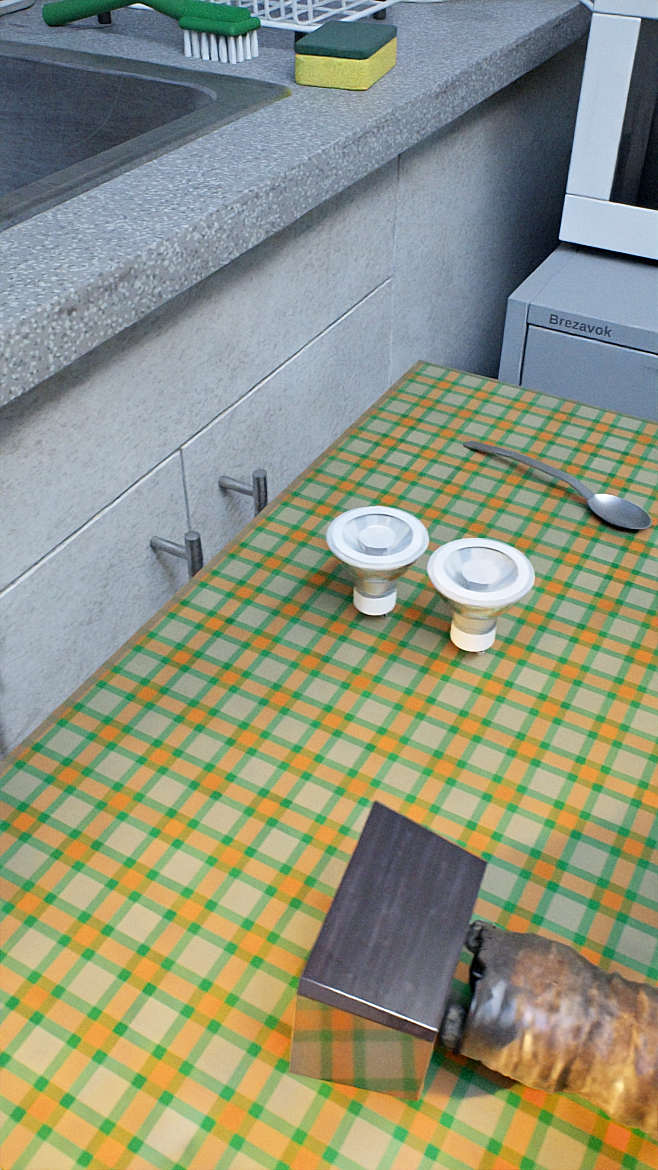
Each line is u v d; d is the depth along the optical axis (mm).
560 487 631
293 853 427
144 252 602
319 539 590
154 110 895
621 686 501
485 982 337
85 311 573
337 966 323
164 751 468
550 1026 328
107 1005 376
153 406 730
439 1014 319
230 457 849
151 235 617
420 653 518
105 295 584
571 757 467
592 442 671
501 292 1338
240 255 767
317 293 893
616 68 950
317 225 855
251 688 499
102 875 418
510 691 498
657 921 403
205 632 529
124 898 410
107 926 400
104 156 721
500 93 1118
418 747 471
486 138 1124
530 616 540
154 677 504
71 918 403
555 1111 348
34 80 940
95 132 937
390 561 490
